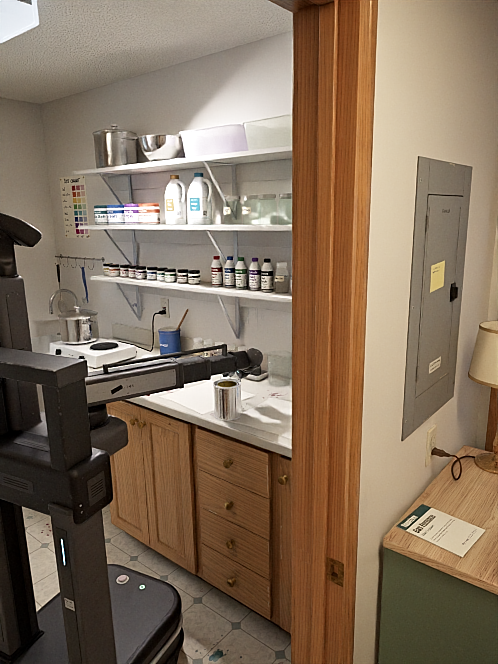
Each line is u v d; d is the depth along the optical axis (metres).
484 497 1.404
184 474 2.141
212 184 2.502
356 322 0.977
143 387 1.699
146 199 2.848
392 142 1.018
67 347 2.767
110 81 2.813
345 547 1.062
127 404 2.314
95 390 1.613
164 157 2.452
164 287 2.590
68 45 2.210
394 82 0.989
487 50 1.401
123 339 3.215
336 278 0.942
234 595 2.084
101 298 3.320
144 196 2.854
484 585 1.093
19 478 1.418
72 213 3.342
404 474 1.343
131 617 1.808
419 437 1.397
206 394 2.217
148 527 2.404
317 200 0.923
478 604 1.122
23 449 1.450
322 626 1.123
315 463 1.046
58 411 1.292
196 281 2.543
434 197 1.226
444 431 1.577
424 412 1.389
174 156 2.481
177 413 2.051
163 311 2.905
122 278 2.868
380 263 1.051
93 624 1.464
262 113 2.243
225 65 2.321
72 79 2.758
